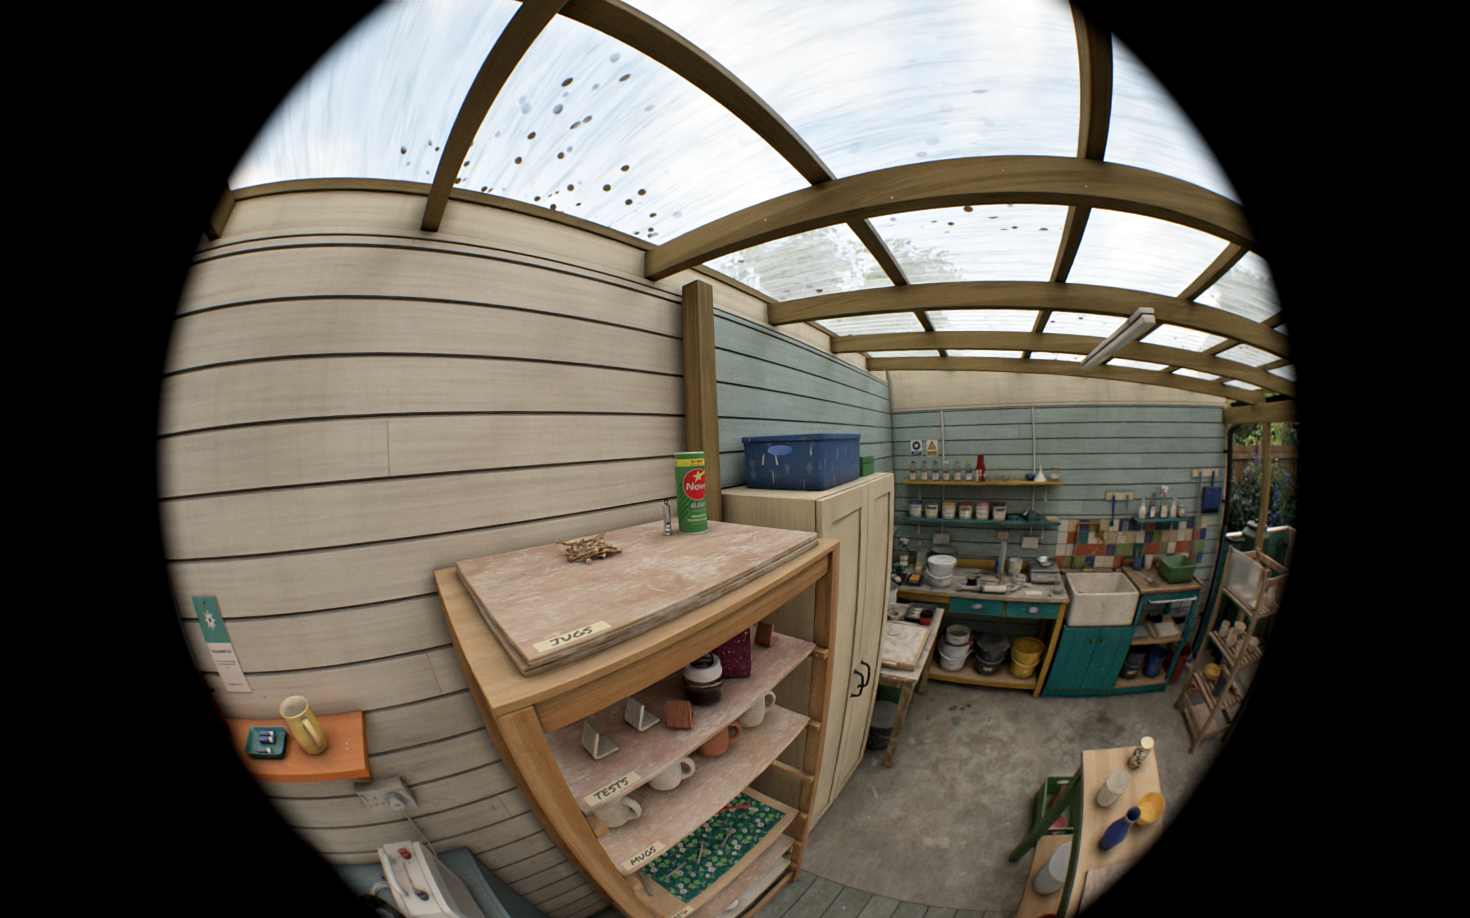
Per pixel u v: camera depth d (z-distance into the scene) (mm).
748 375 1346
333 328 354
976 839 732
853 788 1386
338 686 303
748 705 548
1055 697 1497
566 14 153
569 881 547
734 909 557
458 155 308
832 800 1246
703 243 822
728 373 1256
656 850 363
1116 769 301
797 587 630
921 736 1684
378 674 392
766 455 1164
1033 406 2128
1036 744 1181
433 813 353
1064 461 1975
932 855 751
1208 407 899
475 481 627
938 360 2149
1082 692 1350
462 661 526
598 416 867
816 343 1843
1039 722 1352
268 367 236
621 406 920
